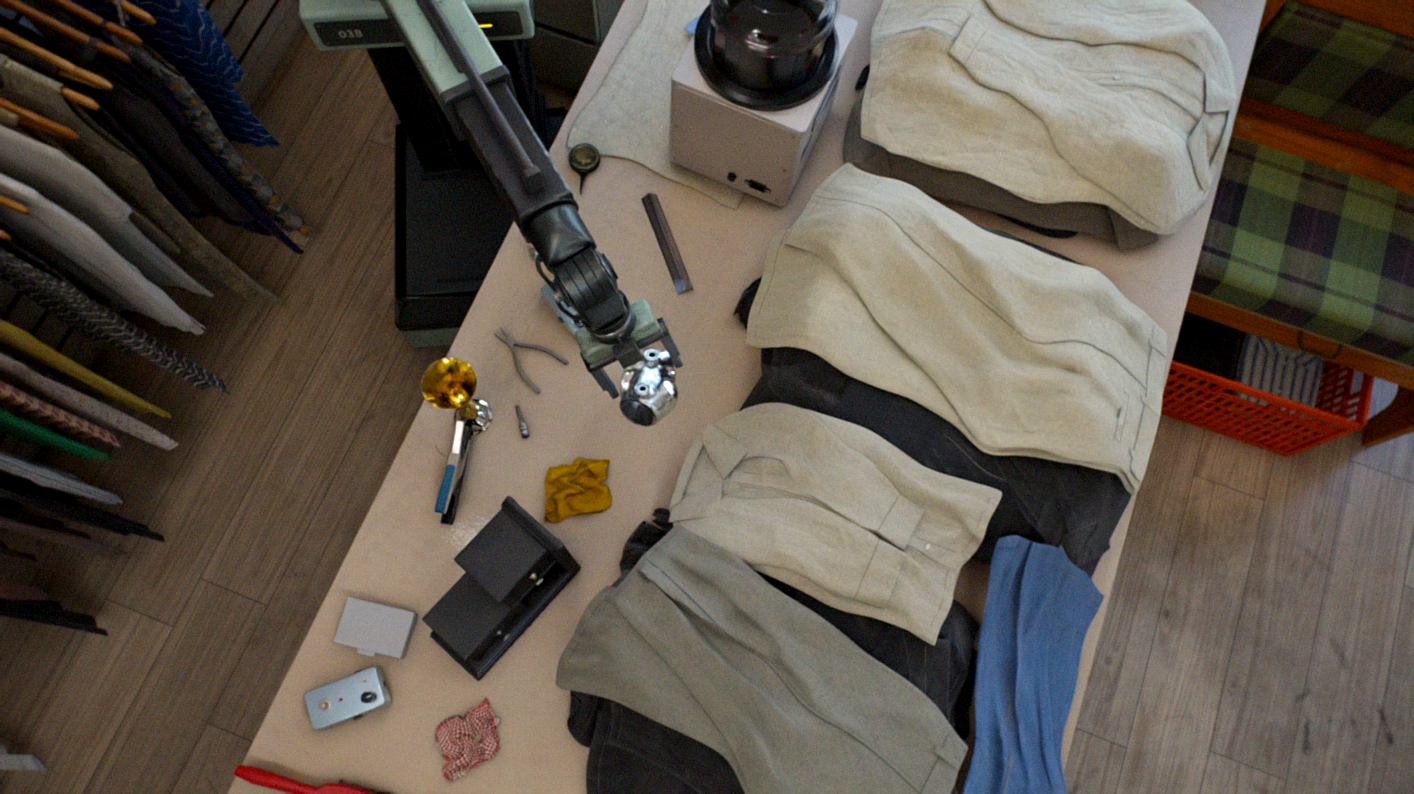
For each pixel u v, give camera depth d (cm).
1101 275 154.6
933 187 172.2
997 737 139.2
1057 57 165.1
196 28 173.4
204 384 224.7
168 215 197.1
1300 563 239.8
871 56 173.0
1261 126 223.1
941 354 147.9
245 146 268.5
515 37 155.9
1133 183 159.8
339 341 252.2
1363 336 204.1
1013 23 167.7
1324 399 252.5
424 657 149.3
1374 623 235.8
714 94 150.0
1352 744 227.5
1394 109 205.7
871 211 150.4
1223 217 209.0
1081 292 149.0
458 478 153.8
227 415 245.9
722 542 136.8
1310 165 212.8
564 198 122.7
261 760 144.6
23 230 175.1
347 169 267.0
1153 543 240.6
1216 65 167.3
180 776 220.8
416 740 145.8
